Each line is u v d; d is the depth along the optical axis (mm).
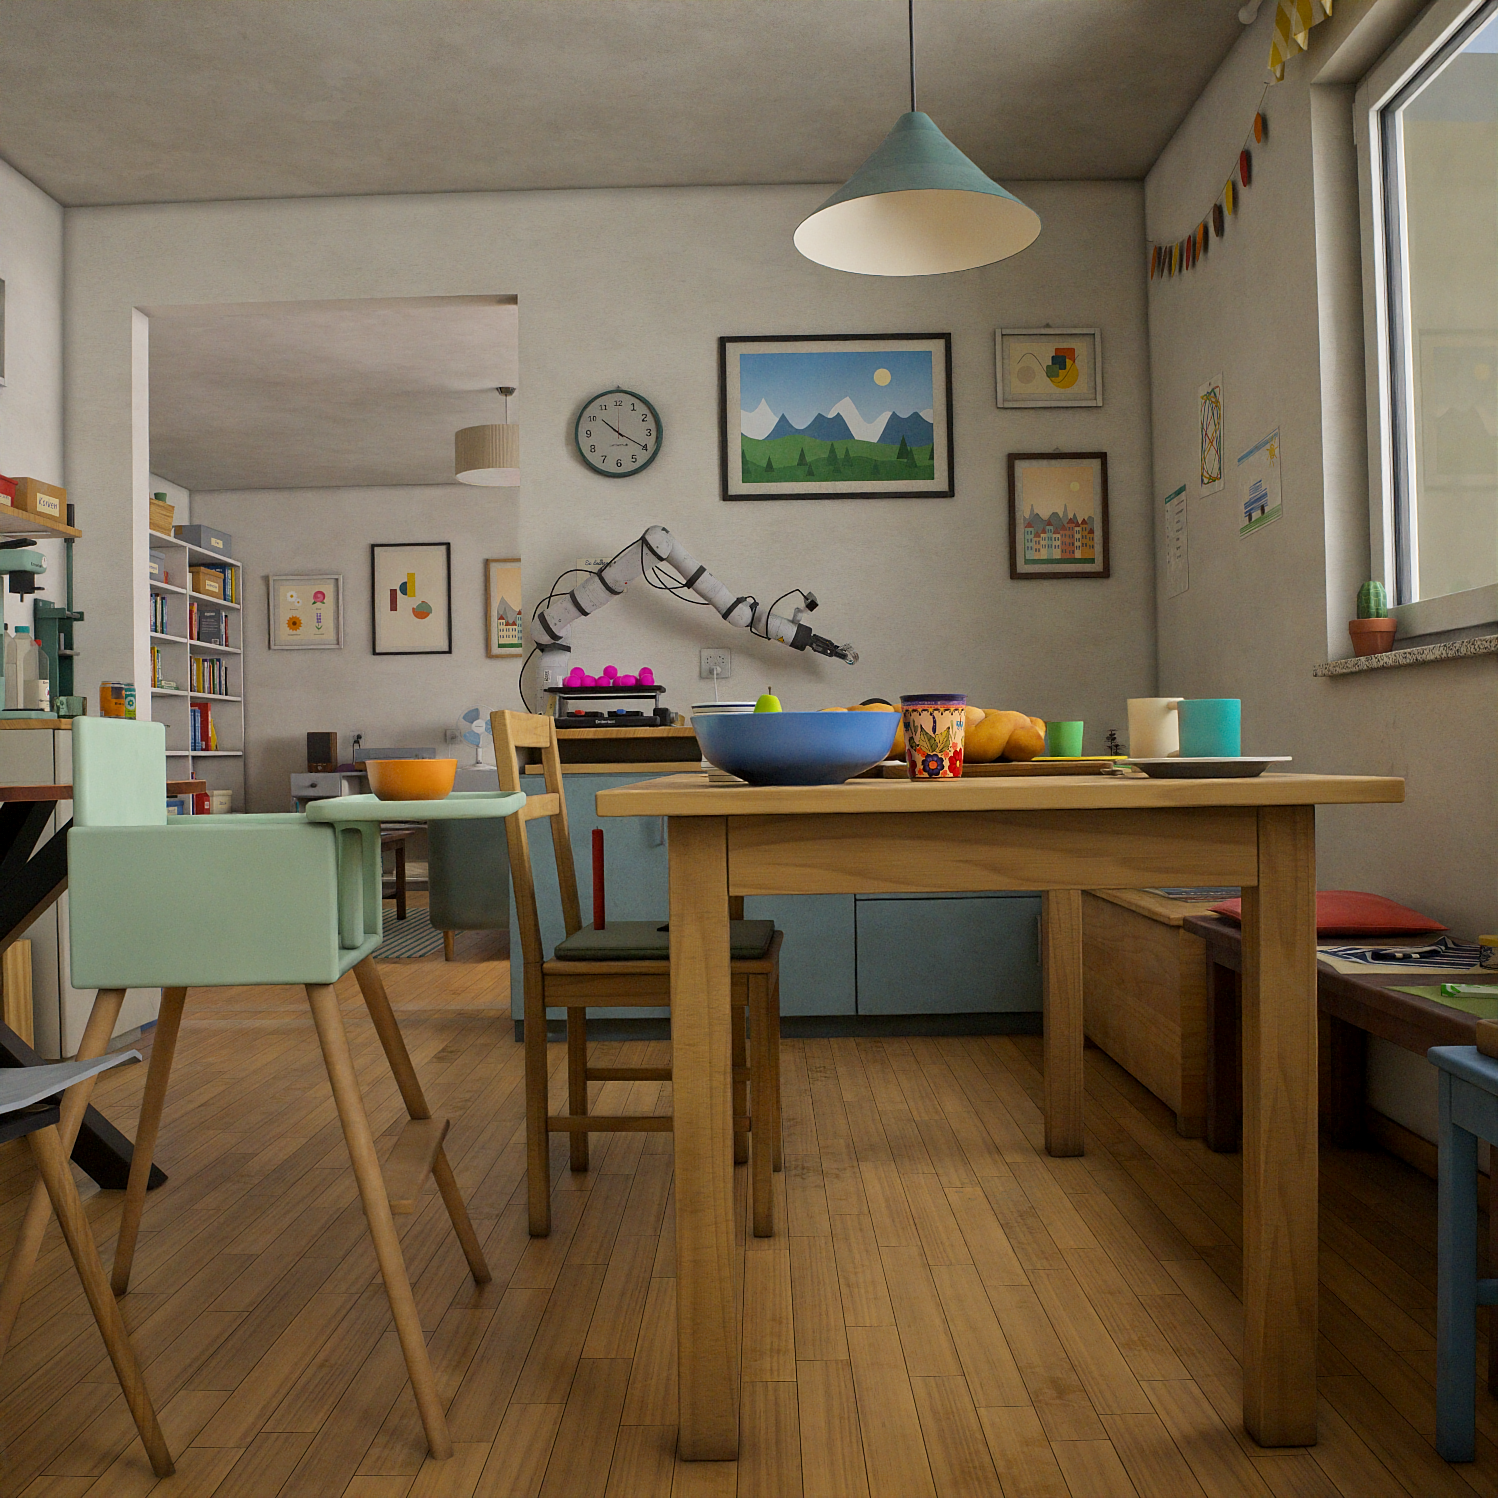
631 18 3383
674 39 3490
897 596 4415
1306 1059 1584
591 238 4423
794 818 1589
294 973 1696
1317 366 3075
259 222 4432
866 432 4408
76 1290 2127
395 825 8751
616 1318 2014
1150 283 4370
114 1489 1529
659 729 3952
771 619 4218
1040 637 4412
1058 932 2780
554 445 4424
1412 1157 2647
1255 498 3484
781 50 3556
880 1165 2753
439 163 4202
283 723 9165
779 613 4419
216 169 4191
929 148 2128
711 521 4420
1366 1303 1998
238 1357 1884
